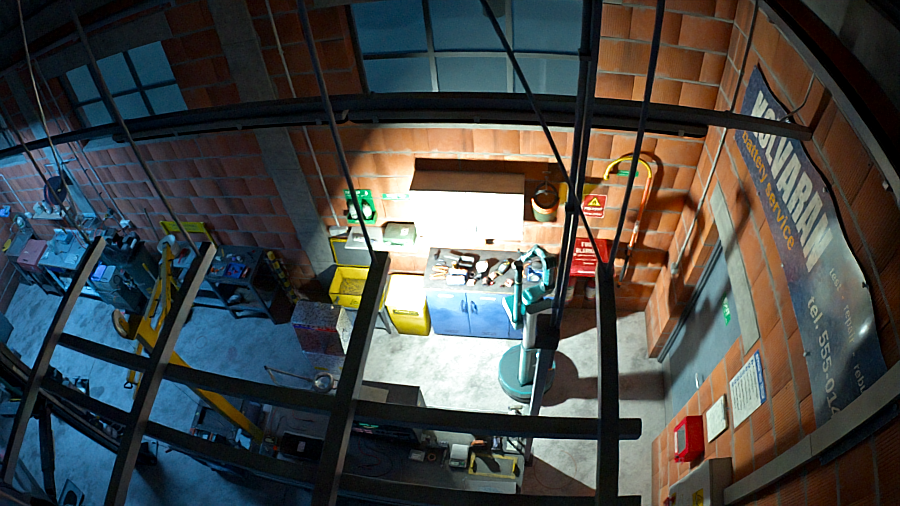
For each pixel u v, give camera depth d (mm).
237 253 4799
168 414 4474
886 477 921
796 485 1514
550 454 4078
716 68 2698
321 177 3957
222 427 3864
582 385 4479
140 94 3526
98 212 4816
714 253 3216
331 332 4523
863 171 1287
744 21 2249
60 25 2717
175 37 2945
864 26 1098
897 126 1035
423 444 3378
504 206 3661
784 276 1967
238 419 3430
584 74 1257
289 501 3901
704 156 3193
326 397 1314
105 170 4195
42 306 5558
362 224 1365
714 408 2653
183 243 4886
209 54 3073
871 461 1037
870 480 1008
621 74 2898
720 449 2465
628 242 4128
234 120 2053
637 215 3861
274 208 4369
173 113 2103
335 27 2880
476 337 4913
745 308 2406
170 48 3023
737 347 2472
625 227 3991
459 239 4246
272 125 2063
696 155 3287
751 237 2390
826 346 1496
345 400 1253
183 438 1231
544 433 1209
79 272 1633
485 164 3675
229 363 4874
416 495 1124
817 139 1629
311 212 4317
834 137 1482
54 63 3054
